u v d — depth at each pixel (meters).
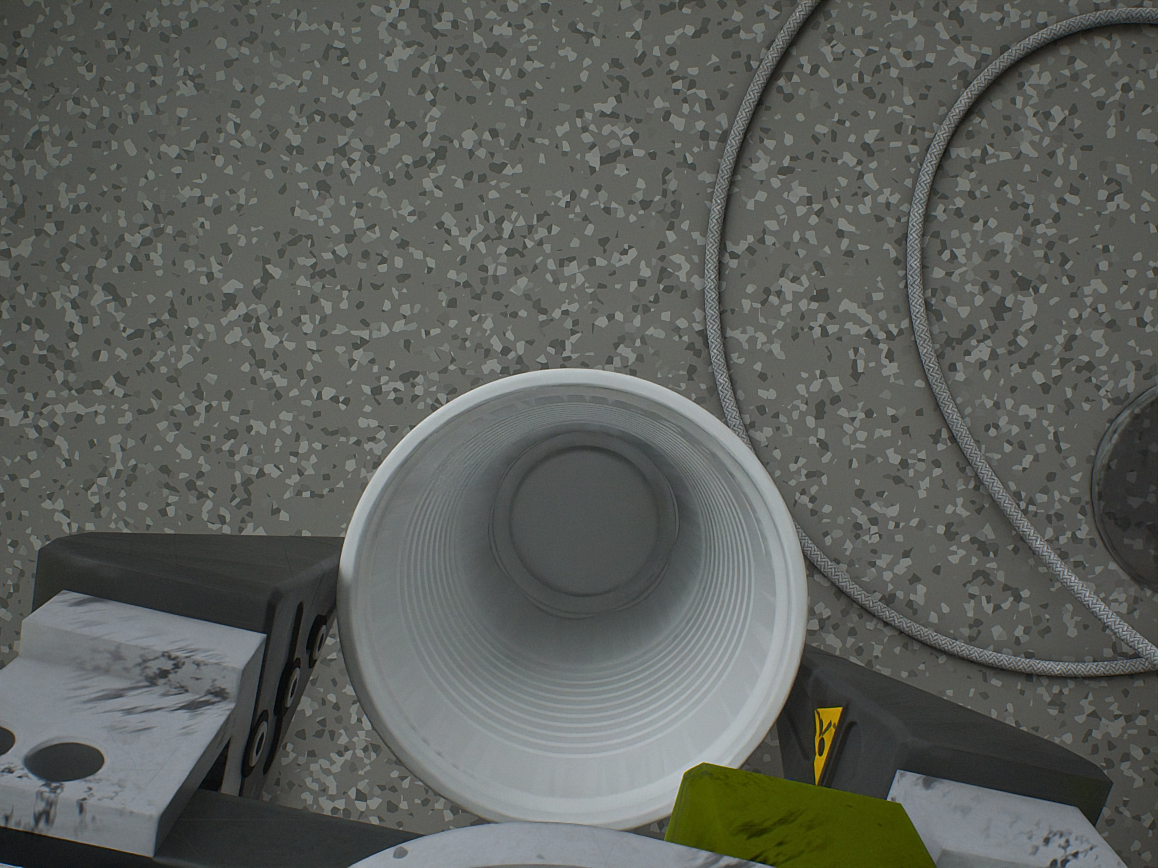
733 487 0.152
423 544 0.174
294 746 0.242
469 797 0.141
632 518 0.237
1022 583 0.238
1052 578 0.238
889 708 0.120
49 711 0.089
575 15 0.235
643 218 0.237
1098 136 0.234
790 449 0.238
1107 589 0.238
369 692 0.141
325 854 0.085
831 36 0.234
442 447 0.149
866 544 0.238
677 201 0.236
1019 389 0.236
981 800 0.107
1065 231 0.235
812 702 0.140
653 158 0.236
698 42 0.235
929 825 0.099
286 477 0.240
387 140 0.237
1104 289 0.235
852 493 0.238
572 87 0.236
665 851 0.074
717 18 0.235
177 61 0.237
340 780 0.243
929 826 0.099
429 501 0.168
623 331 0.238
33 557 0.242
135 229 0.239
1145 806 0.239
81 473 0.241
